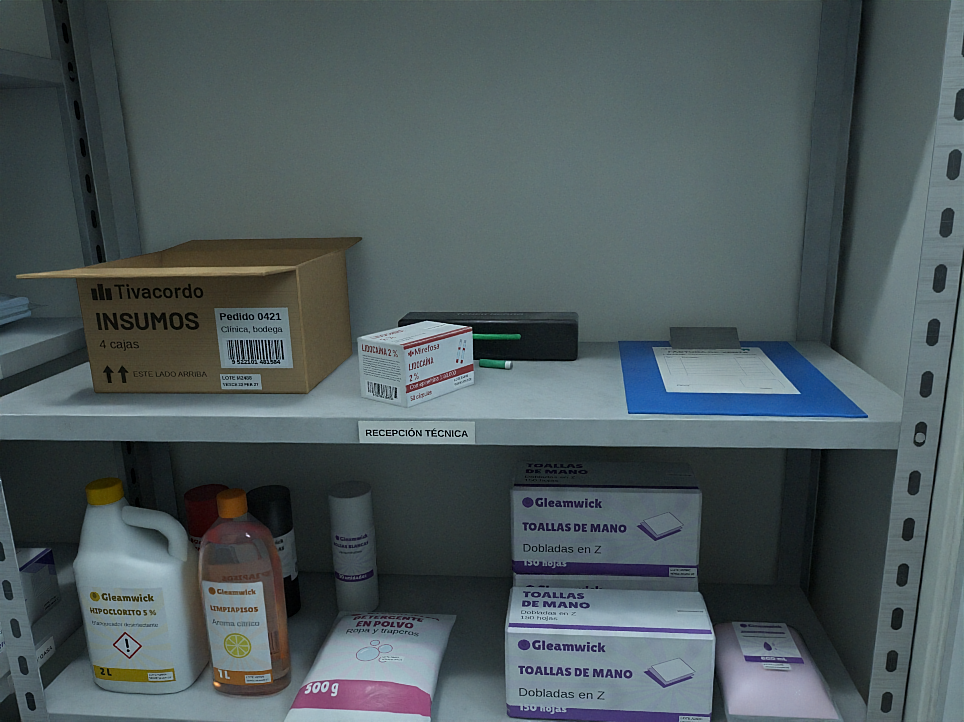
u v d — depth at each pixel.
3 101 1.109
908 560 0.766
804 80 0.999
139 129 1.100
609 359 0.992
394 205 1.092
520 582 0.976
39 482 1.266
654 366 0.940
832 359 0.963
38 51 1.086
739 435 0.753
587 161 1.051
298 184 1.098
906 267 0.836
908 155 0.831
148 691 0.949
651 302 1.092
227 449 1.217
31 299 1.184
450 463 1.186
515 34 1.019
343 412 0.802
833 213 1.015
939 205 0.679
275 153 1.090
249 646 0.915
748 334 1.090
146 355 0.877
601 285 1.093
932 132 0.777
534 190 1.068
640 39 1.005
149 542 0.946
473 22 1.020
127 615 0.920
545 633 0.860
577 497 0.943
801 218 1.043
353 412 0.801
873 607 0.925
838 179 0.996
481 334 0.985
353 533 1.077
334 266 0.968
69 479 1.259
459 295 1.117
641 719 0.876
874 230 0.922
